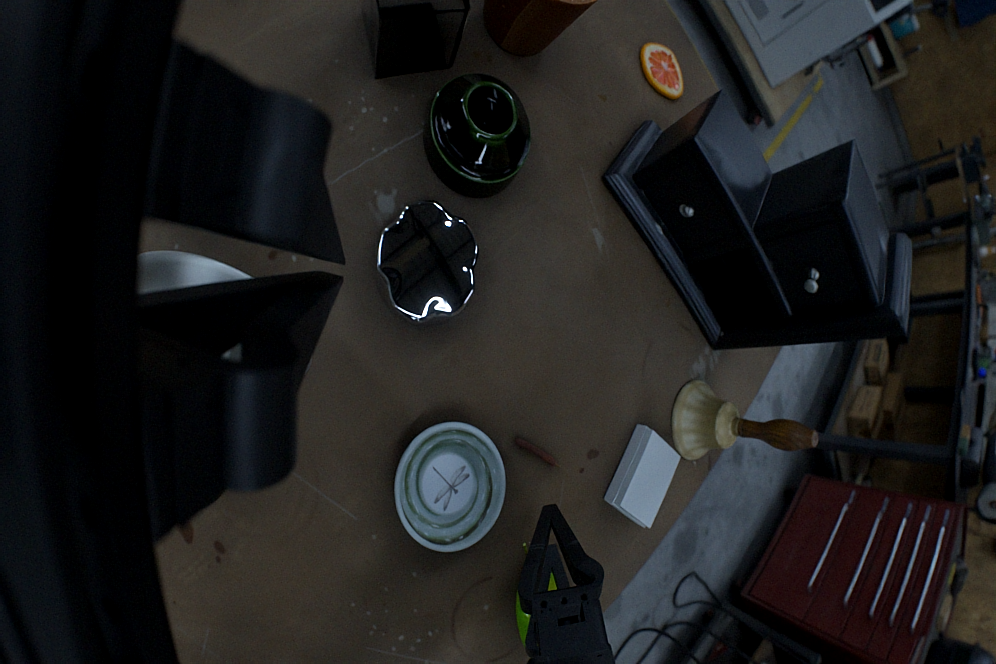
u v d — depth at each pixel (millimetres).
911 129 2629
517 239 360
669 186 351
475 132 295
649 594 1330
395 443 318
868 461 1586
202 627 255
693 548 1407
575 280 376
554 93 383
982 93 1699
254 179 50
